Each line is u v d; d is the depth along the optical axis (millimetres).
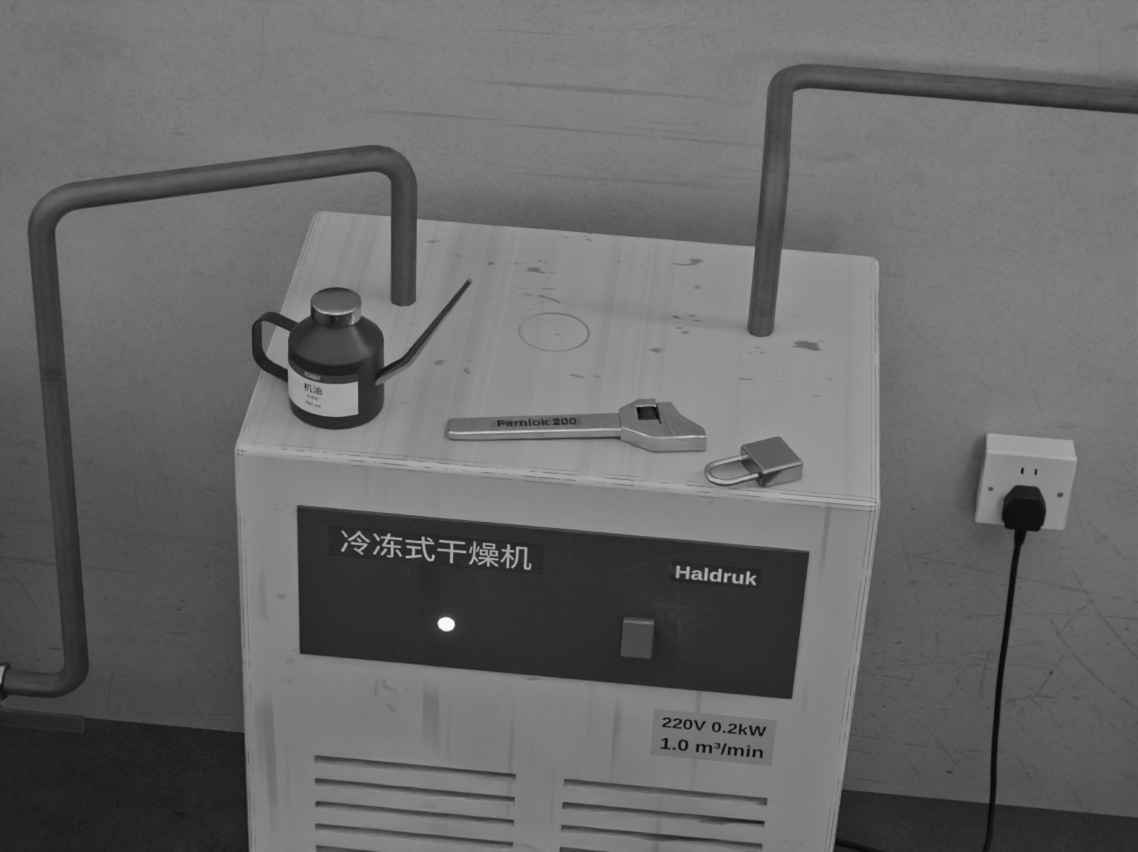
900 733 2778
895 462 2584
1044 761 2781
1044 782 2797
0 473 2698
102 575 2761
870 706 2761
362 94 2411
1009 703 2741
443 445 2076
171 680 2834
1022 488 2536
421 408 2116
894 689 2745
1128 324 2471
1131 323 2470
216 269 2533
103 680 2843
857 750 2797
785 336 2223
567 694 2174
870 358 2201
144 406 2633
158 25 2391
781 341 2217
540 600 2117
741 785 2212
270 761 2247
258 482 2081
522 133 2418
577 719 2188
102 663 2830
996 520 2569
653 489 2049
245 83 2416
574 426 2086
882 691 2748
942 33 2322
